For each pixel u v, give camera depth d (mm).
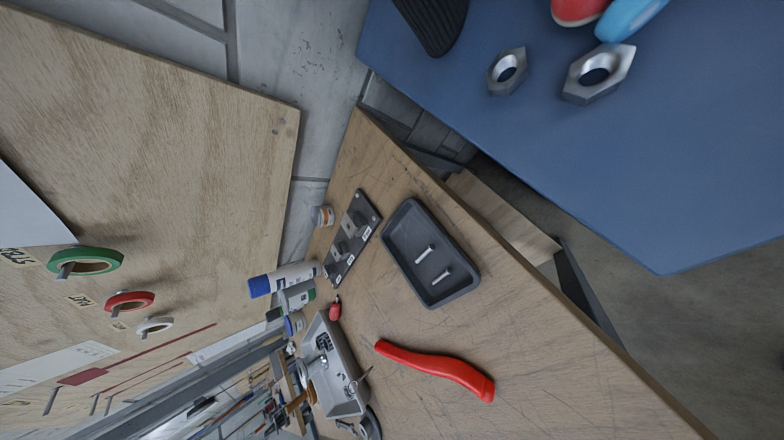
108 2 169
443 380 301
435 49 189
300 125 350
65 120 190
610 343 171
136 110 212
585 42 128
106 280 335
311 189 490
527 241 714
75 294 322
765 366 536
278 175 381
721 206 102
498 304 222
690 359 624
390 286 363
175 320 536
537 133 153
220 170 310
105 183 242
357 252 410
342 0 257
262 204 411
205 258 431
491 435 254
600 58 116
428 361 293
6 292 265
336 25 273
